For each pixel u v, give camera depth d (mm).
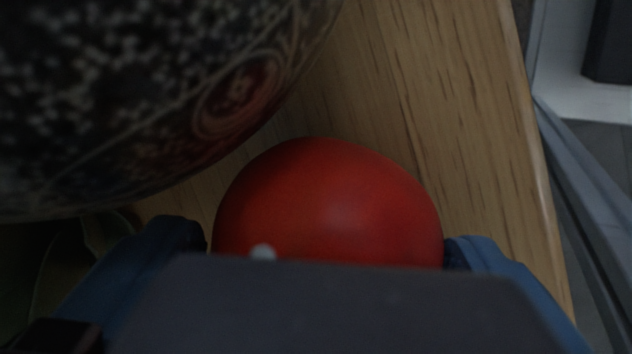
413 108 123
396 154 129
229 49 51
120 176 59
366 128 129
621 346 214
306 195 86
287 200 87
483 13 109
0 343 123
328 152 96
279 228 86
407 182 96
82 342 60
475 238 99
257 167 98
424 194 99
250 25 51
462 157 122
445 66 116
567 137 498
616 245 255
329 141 102
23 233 127
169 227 95
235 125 66
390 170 96
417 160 127
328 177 88
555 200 401
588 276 281
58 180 53
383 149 130
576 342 67
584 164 407
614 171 898
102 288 73
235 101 60
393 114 125
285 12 55
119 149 53
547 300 77
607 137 883
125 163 56
